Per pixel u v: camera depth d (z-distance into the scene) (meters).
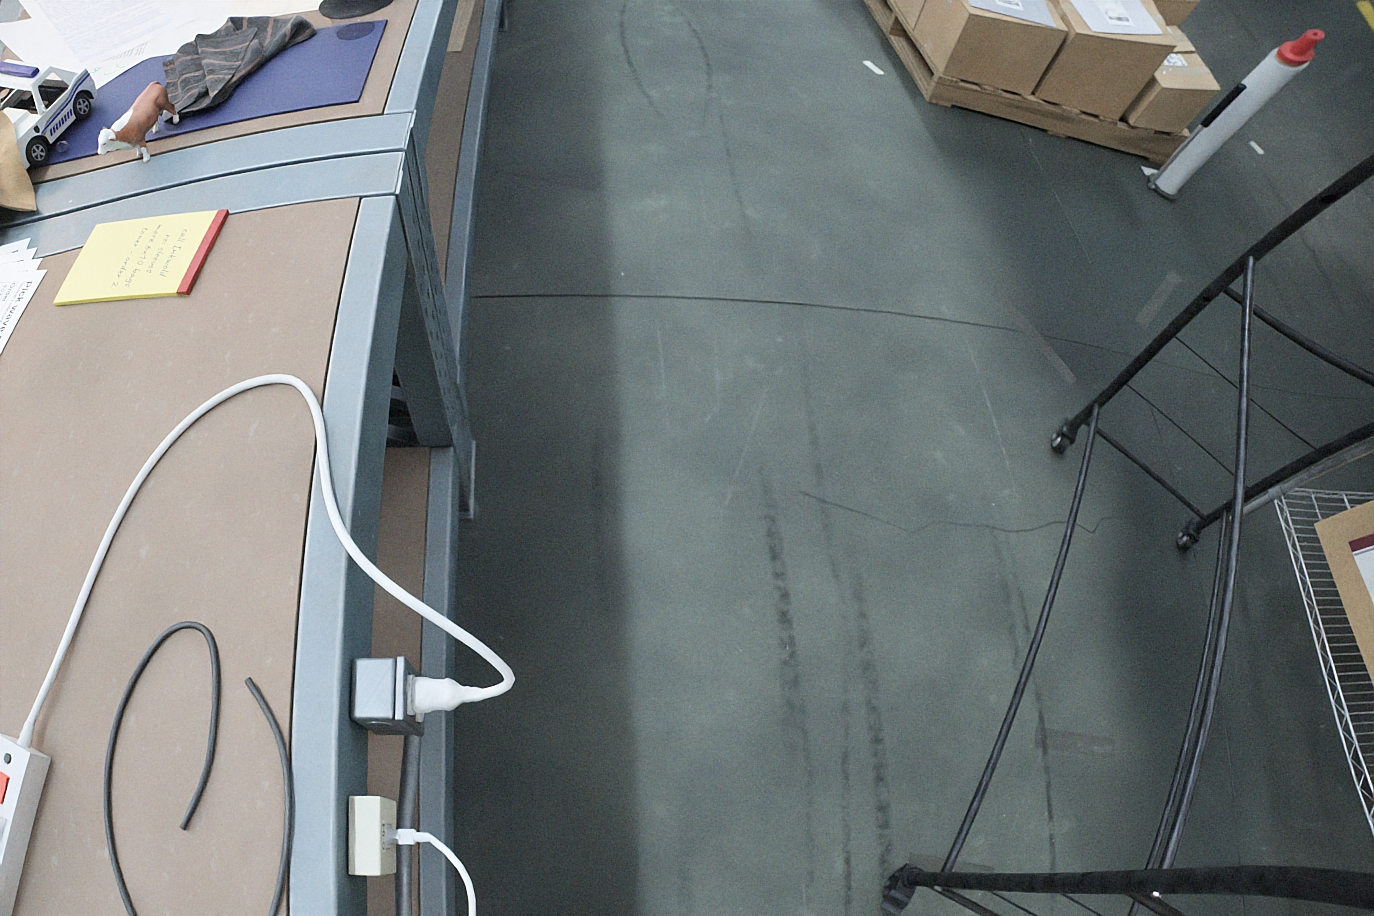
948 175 2.032
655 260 1.823
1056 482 1.708
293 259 0.714
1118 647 1.589
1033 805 1.473
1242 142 2.347
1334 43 2.579
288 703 0.585
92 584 0.600
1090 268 1.970
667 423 1.683
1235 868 0.545
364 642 0.677
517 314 1.752
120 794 0.554
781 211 1.907
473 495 1.610
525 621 1.537
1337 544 1.402
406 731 0.679
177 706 0.578
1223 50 2.548
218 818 0.555
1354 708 1.582
